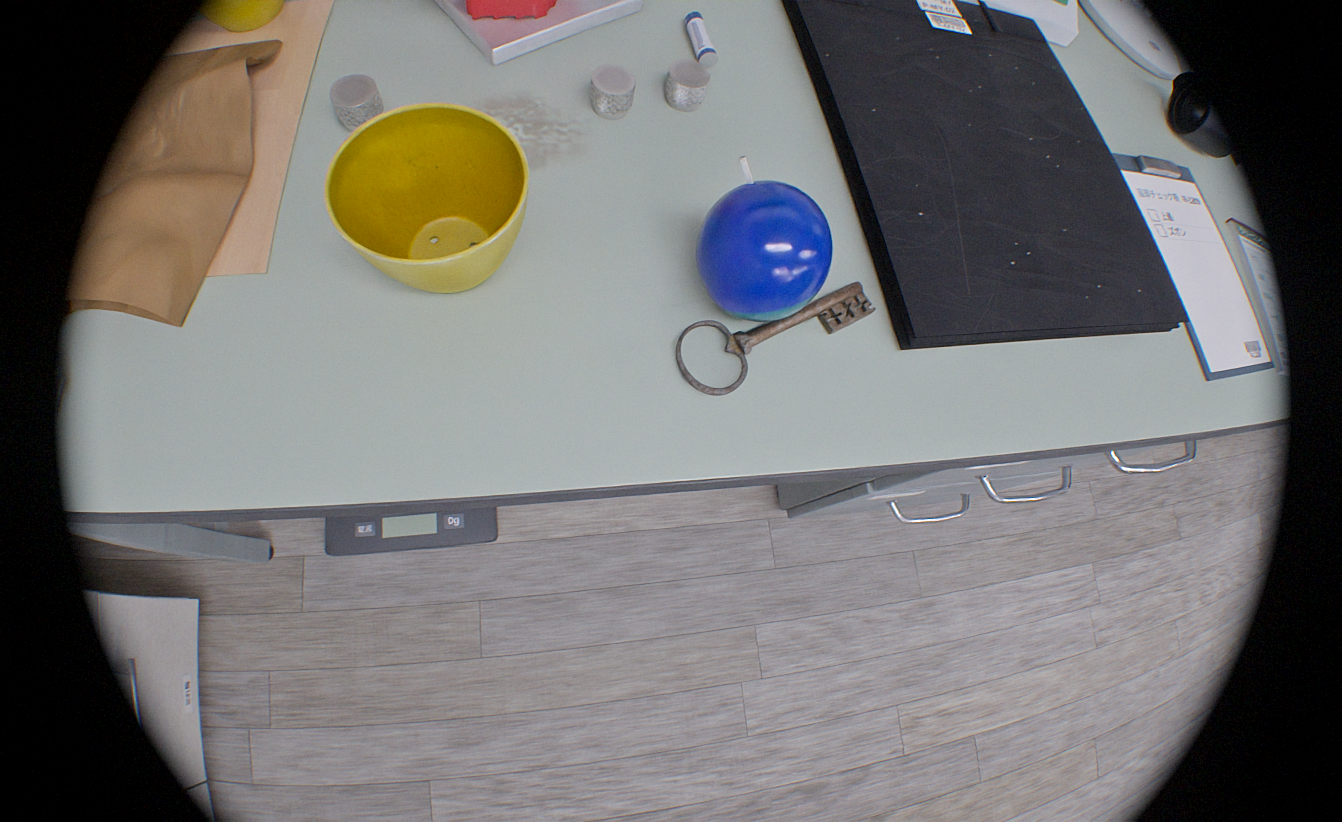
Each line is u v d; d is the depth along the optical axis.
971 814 1.035
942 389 0.355
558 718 0.968
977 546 1.230
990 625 1.175
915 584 1.174
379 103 0.329
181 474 0.254
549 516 1.080
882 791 1.023
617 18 0.408
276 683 0.892
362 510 0.277
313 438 0.274
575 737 0.963
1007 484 0.946
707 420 0.317
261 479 0.262
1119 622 1.239
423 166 0.296
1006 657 1.158
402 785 0.882
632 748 0.974
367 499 0.270
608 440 0.303
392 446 0.281
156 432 0.257
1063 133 0.435
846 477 0.348
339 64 0.351
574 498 0.309
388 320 0.301
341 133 0.334
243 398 0.273
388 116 0.263
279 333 0.287
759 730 1.023
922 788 1.037
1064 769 1.097
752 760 1.003
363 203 0.276
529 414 0.299
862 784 1.022
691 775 0.976
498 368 0.304
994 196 0.384
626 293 0.334
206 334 0.279
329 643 0.933
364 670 0.931
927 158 0.383
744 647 1.069
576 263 0.334
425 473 0.280
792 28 0.441
